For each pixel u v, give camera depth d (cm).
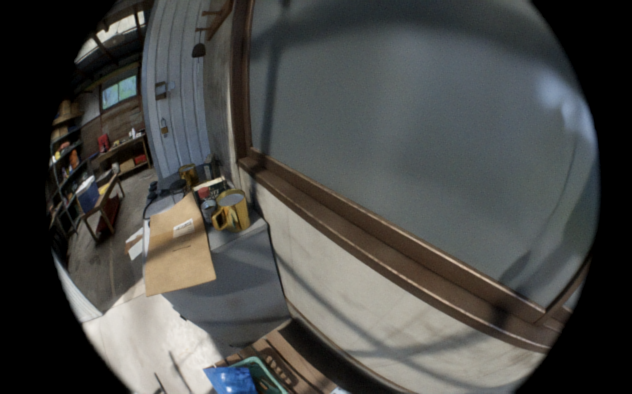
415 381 25.4
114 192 169.3
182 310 32.5
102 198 87.8
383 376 38.7
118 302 45.3
